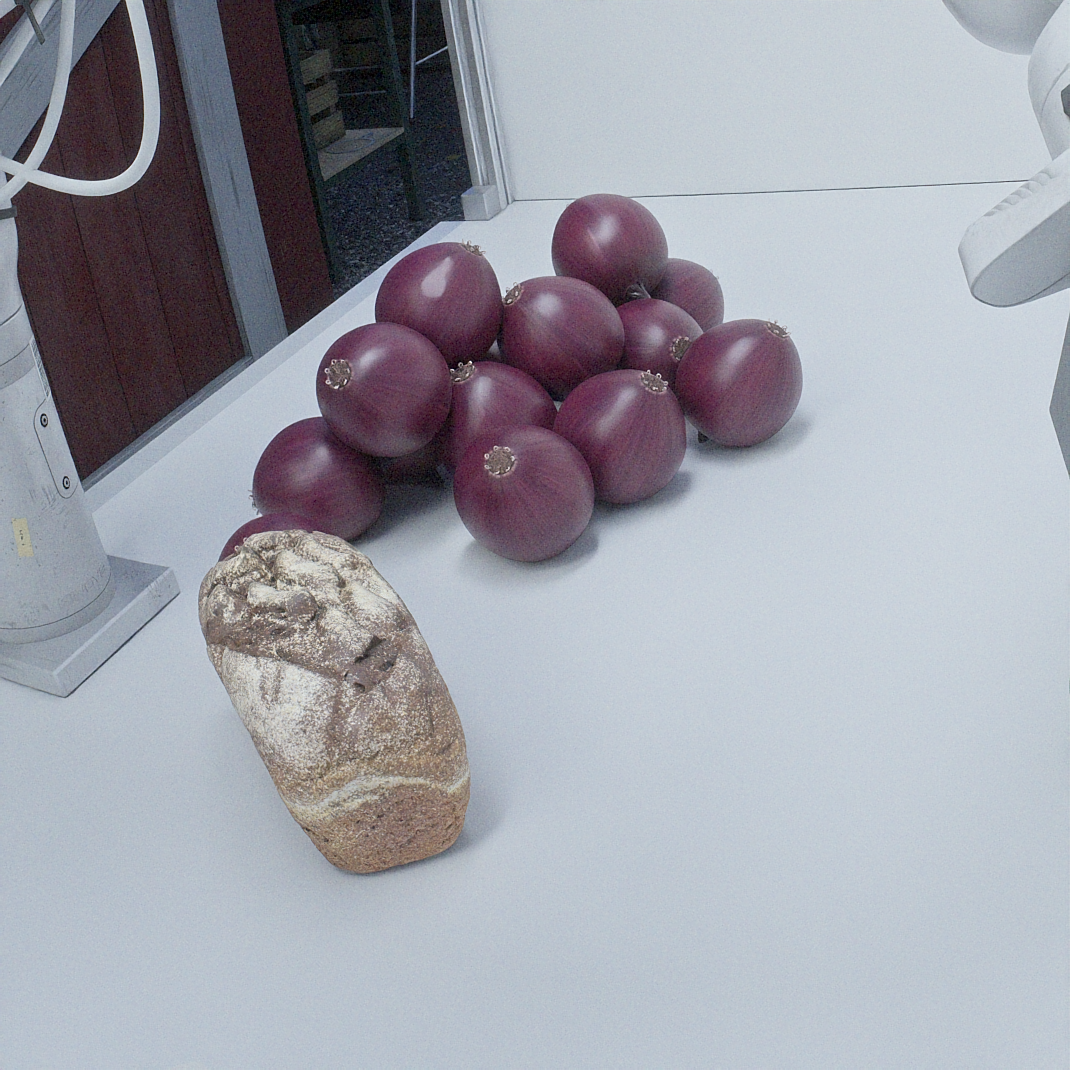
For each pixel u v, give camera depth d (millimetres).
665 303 867
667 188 1331
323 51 3910
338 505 719
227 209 2661
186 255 2550
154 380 2414
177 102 2559
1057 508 694
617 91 1320
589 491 706
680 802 509
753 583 669
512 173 1374
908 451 783
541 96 1343
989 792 488
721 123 1299
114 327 2320
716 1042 375
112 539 763
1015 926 411
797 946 419
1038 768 497
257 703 456
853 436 811
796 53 1261
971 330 936
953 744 522
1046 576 634
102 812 506
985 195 1208
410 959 423
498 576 701
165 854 480
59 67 552
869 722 546
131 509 802
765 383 785
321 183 3557
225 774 538
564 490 689
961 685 561
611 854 480
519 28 1332
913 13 1222
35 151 556
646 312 852
